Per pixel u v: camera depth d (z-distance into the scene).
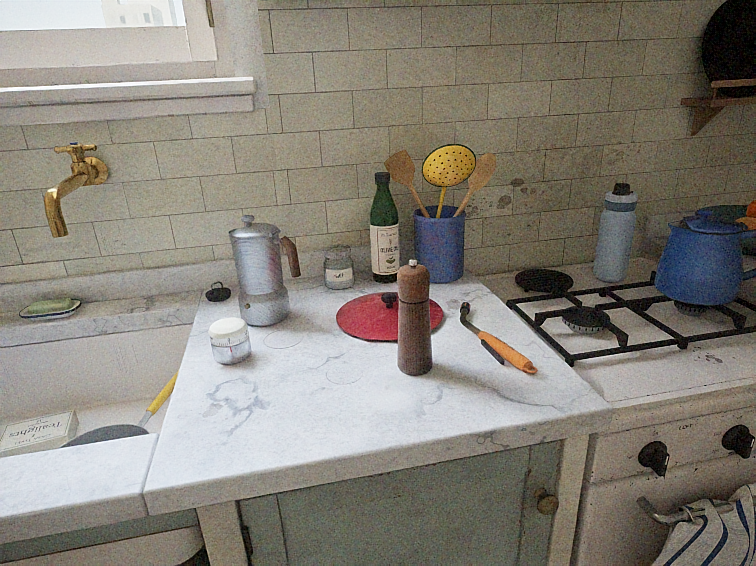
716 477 0.829
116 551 0.699
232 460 0.608
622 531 0.832
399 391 0.724
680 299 0.947
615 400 0.756
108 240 1.042
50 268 1.039
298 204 1.095
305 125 1.036
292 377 0.769
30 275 1.036
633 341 0.912
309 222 1.116
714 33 1.116
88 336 1.011
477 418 0.661
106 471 0.599
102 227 1.030
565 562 0.841
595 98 1.143
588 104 1.145
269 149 1.039
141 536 0.687
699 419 0.766
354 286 1.088
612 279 1.139
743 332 0.896
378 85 1.035
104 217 1.023
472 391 0.717
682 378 0.800
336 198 1.107
